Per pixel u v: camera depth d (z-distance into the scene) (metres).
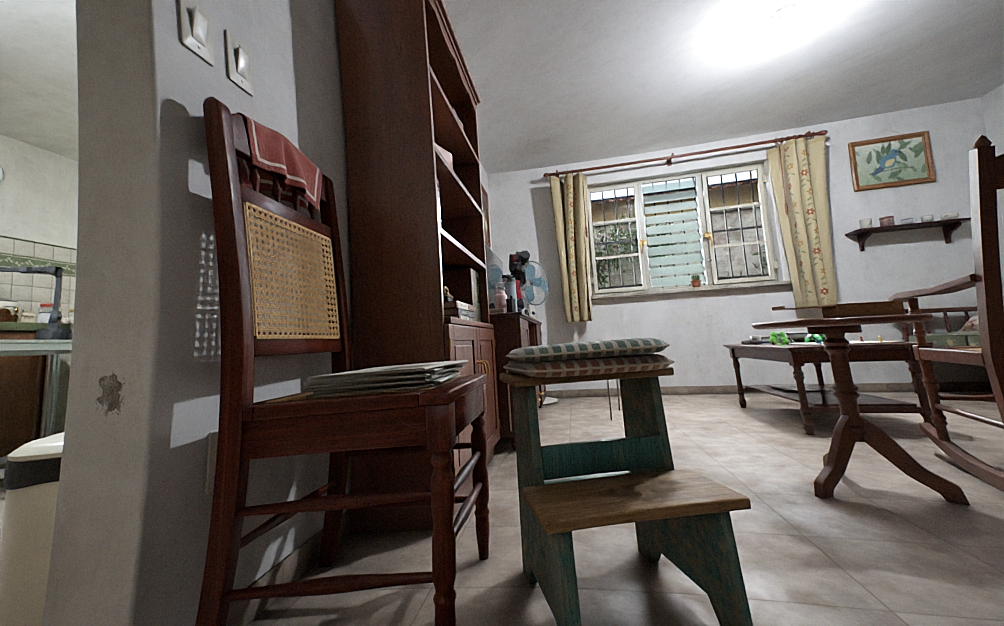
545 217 4.227
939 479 1.447
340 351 1.246
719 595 0.842
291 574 1.115
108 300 0.839
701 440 2.219
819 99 3.548
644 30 2.567
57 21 2.370
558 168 4.262
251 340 0.891
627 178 4.153
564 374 0.880
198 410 0.891
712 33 2.659
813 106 3.645
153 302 0.827
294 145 1.259
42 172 3.600
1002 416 1.455
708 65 2.948
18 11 2.311
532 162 4.151
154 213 0.847
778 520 1.302
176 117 0.909
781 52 2.914
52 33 2.449
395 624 0.921
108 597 0.775
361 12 1.557
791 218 3.788
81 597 0.782
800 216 3.689
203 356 0.908
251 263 0.937
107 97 0.885
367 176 1.492
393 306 1.428
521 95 3.063
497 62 2.714
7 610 0.905
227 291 0.883
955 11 2.758
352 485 1.382
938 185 3.793
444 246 1.657
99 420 0.814
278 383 1.105
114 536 0.786
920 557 1.109
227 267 0.889
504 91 3.004
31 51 2.577
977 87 3.662
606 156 4.155
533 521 0.946
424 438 0.814
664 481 0.902
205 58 0.991
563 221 4.141
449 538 0.797
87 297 0.845
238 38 1.105
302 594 0.811
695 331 3.914
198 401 0.892
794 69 3.113
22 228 3.447
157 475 0.811
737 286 3.837
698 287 3.880
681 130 3.788
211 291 0.937
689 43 2.718
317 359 1.264
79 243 0.859
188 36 0.957
